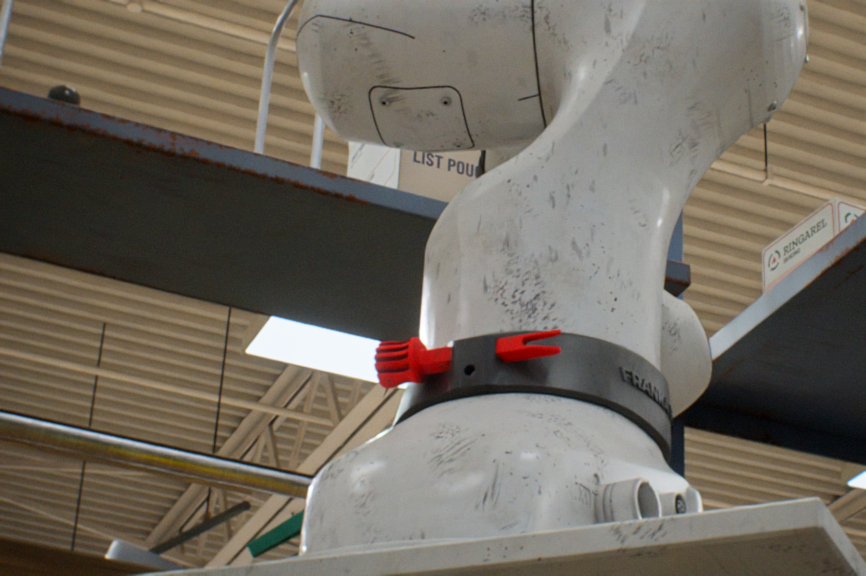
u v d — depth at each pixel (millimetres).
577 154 893
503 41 942
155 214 1863
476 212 888
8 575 1130
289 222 1868
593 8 933
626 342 862
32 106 1728
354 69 959
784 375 2202
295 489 1818
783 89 959
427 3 949
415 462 746
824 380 2211
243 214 1858
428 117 963
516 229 875
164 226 1882
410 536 724
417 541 700
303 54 978
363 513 740
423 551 677
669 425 872
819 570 658
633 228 892
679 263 1959
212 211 1855
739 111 945
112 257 1938
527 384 816
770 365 2182
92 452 1754
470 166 1964
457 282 876
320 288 1980
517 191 885
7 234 1906
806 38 966
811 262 1959
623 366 846
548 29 937
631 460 808
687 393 1455
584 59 924
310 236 1890
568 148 893
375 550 685
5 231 1901
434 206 1864
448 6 947
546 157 892
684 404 1461
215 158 1785
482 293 864
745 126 959
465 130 969
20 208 1861
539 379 819
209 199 1836
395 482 742
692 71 923
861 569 672
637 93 910
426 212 1857
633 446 824
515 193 884
